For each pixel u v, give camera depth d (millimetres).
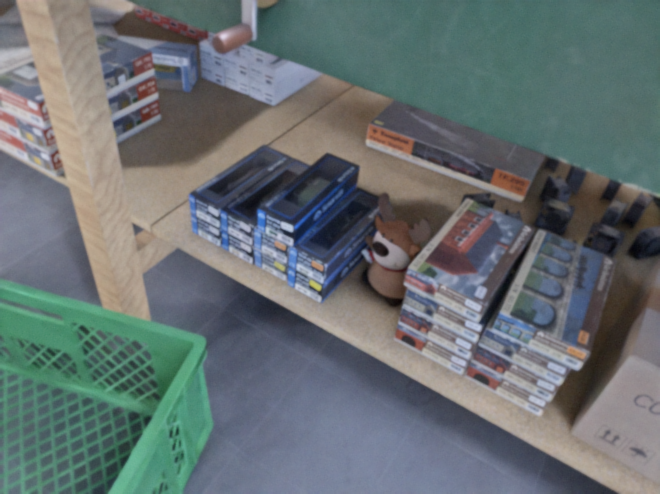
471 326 781
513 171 1176
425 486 922
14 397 974
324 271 884
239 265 983
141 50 1207
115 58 1168
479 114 377
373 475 928
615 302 998
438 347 842
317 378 1058
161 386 909
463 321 785
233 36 406
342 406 1018
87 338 874
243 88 1437
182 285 1202
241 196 982
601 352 901
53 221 1315
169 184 1137
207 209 971
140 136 1257
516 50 341
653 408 687
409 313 835
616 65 316
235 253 997
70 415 953
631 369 675
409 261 892
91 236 925
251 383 1037
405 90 398
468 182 1233
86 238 940
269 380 1046
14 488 862
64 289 1165
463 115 384
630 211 1145
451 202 1176
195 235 1031
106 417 962
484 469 953
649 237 1051
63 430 932
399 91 401
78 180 844
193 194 975
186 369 767
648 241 1056
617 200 1135
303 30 416
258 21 434
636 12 297
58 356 938
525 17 328
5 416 941
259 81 1395
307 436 969
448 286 764
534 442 790
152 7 488
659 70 306
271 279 965
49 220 1317
